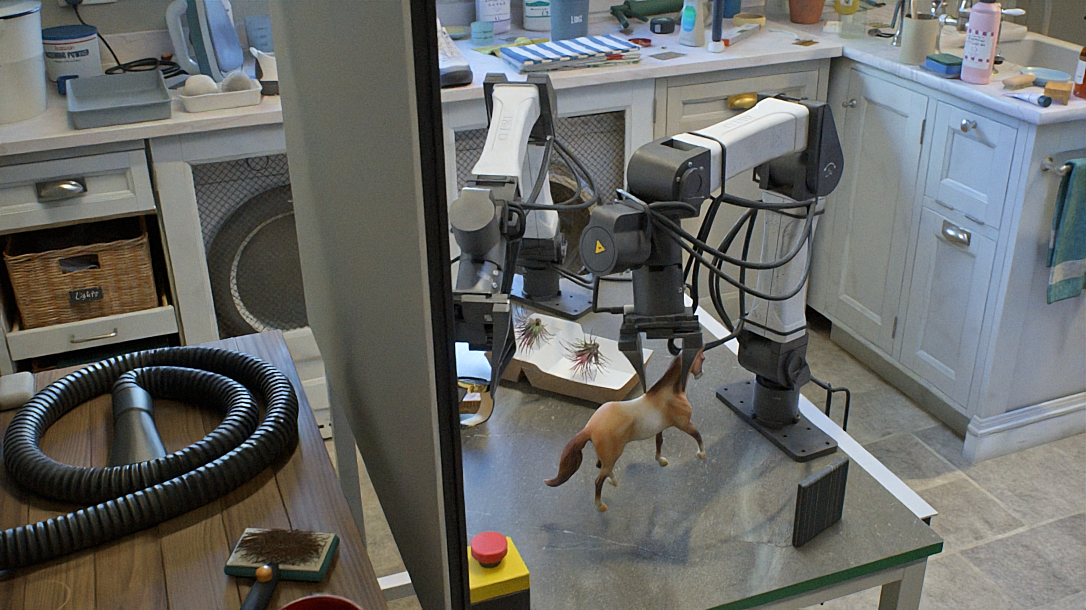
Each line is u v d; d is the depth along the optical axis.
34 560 1.054
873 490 1.365
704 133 1.210
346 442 1.883
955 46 2.925
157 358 1.380
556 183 2.904
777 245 1.368
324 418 2.865
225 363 1.370
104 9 2.853
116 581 1.043
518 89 1.526
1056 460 2.766
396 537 1.271
